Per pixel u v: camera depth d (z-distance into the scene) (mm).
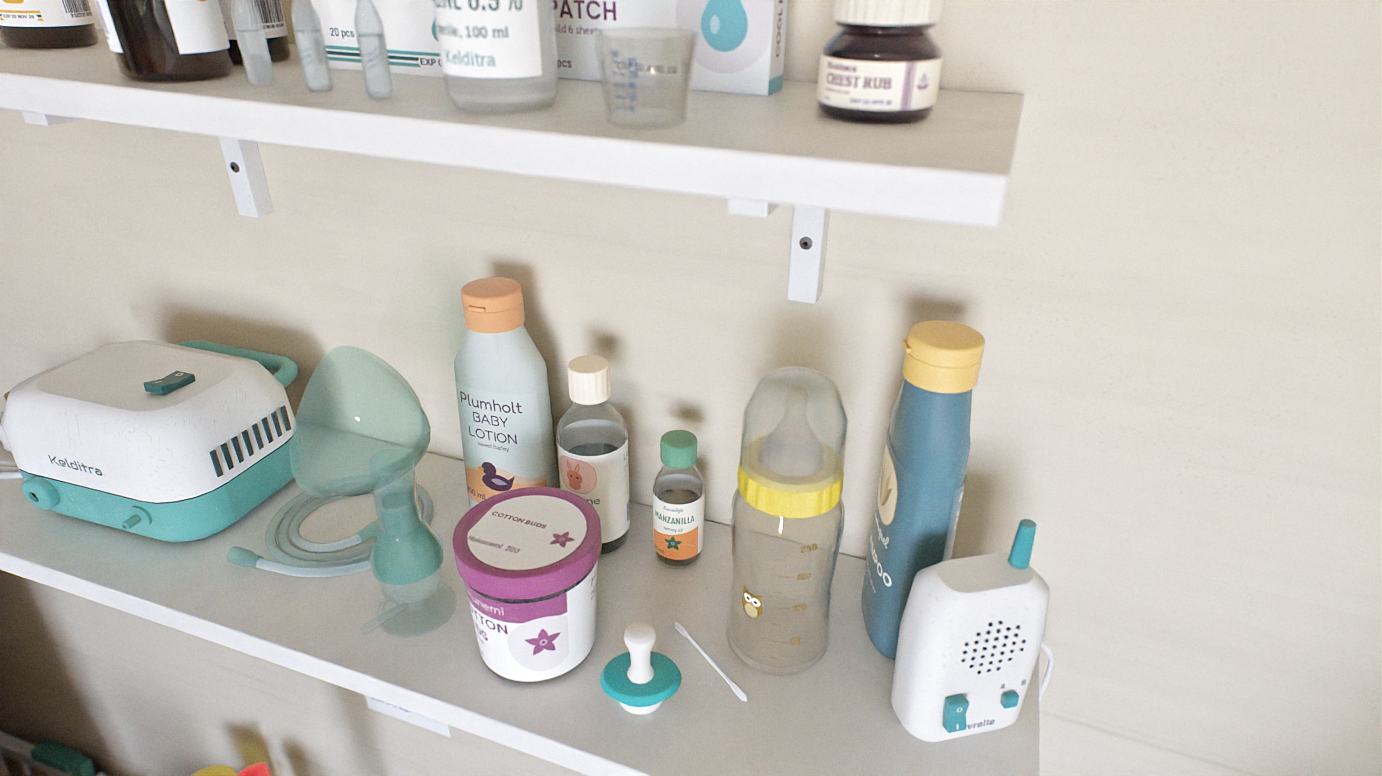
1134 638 526
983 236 449
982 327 471
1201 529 479
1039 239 439
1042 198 430
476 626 471
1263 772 536
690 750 439
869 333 498
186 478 553
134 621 1010
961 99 397
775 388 539
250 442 588
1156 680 534
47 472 576
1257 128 385
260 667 953
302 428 718
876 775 427
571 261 552
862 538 567
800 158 295
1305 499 451
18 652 1170
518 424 552
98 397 565
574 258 550
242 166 599
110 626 1038
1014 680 431
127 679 1089
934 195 283
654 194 508
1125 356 450
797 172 297
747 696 469
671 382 567
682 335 546
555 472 589
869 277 482
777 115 361
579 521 472
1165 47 383
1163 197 410
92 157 673
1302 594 475
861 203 294
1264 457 448
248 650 516
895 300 482
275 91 396
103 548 579
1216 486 464
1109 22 386
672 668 464
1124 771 575
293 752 1017
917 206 287
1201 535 480
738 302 520
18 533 593
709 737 446
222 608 528
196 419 554
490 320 520
